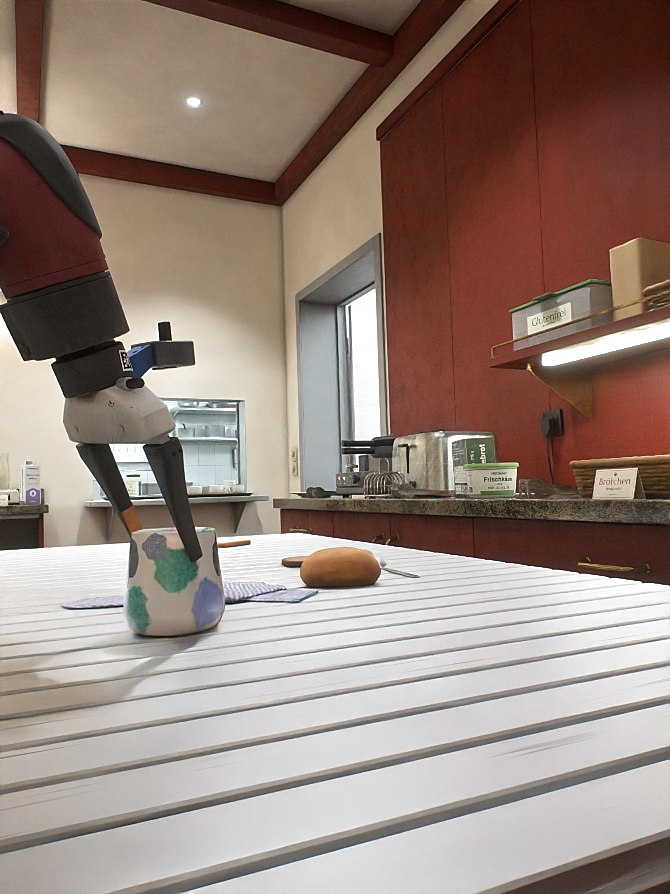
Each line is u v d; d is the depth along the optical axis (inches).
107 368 21.17
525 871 8.52
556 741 12.73
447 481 75.03
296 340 159.79
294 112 135.87
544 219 84.56
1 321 140.32
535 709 14.56
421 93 109.02
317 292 152.01
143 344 23.38
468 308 99.00
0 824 10.17
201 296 159.39
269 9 103.80
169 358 23.31
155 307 154.48
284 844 9.35
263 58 118.56
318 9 106.85
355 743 12.94
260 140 146.35
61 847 9.45
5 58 116.39
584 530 48.50
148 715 14.95
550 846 9.08
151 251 154.95
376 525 77.00
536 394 85.97
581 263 79.00
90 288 20.23
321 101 132.30
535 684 16.35
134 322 152.18
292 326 163.41
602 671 17.28
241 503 154.21
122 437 21.43
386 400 121.11
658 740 12.63
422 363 110.42
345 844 9.60
